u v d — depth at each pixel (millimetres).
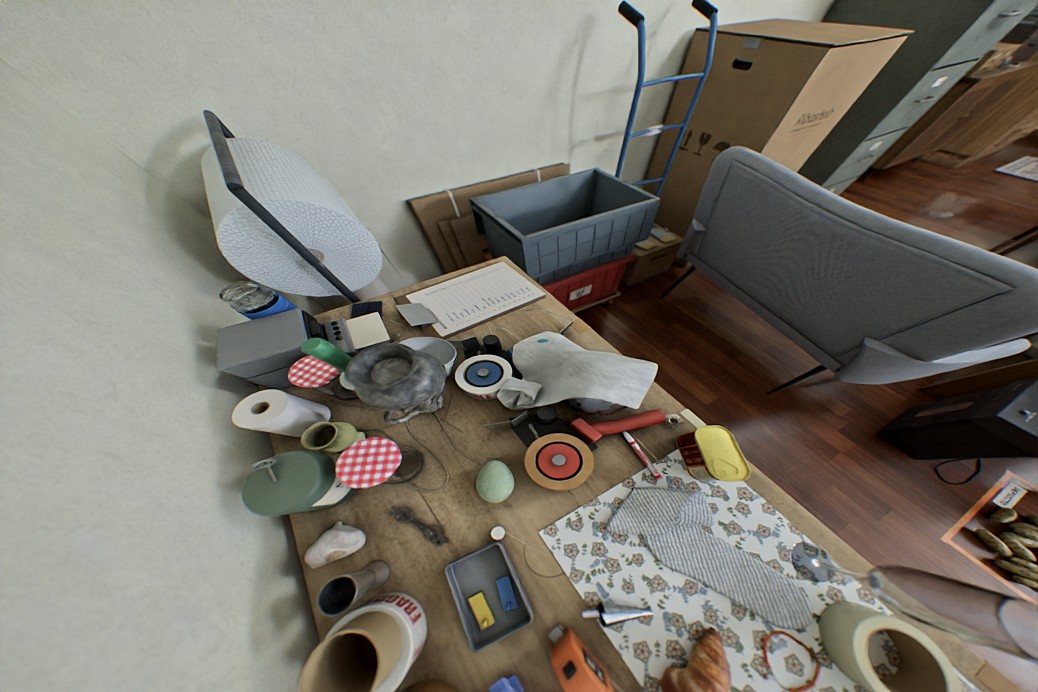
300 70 801
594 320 1648
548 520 448
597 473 488
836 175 1746
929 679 325
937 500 1093
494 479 432
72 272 432
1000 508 1064
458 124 1081
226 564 357
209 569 339
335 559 395
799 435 1245
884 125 1499
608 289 1540
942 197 2387
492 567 413
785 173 863
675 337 1568
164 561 309
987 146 2474
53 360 340
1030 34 1913
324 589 344
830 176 1718
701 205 1179
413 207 1205
